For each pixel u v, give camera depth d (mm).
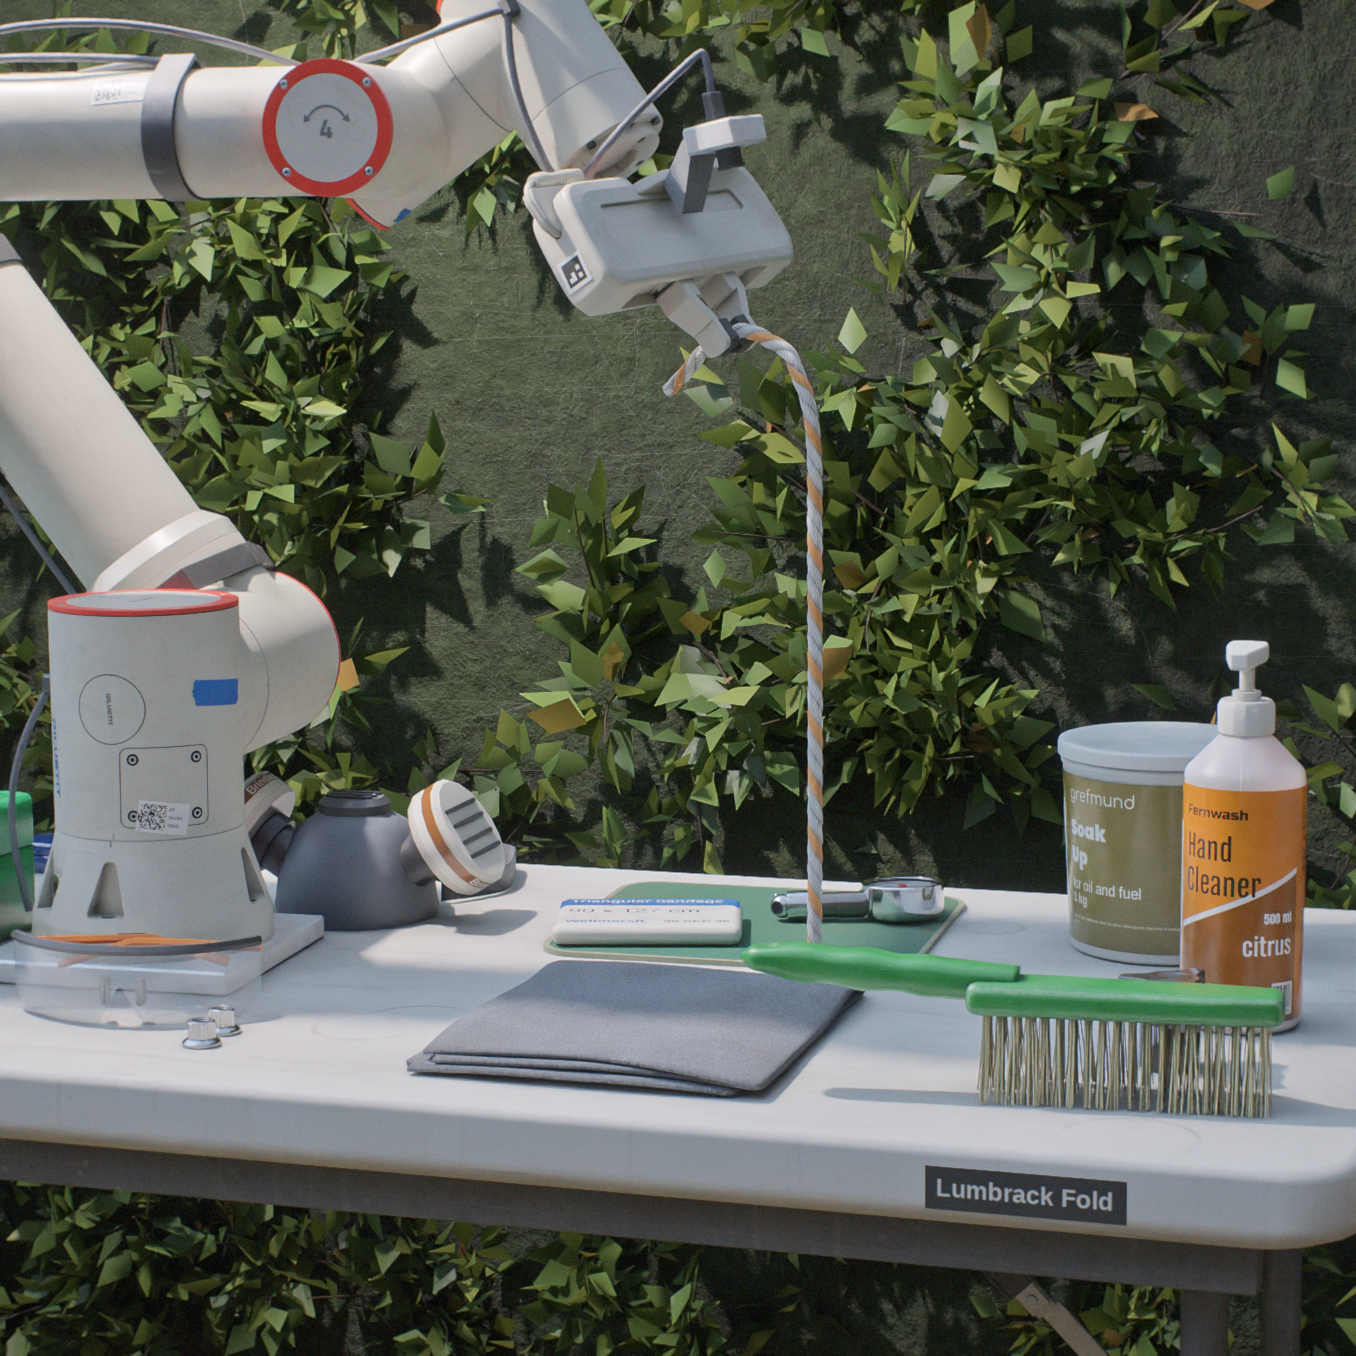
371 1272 2666
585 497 2490
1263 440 2405
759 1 2379
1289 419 2397
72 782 1865
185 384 2541
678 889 2108
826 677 2372
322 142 1781
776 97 2482
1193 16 2377
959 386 2384
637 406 2552
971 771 2511
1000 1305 2566
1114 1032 1582
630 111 1848
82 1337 2794
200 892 1862
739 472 2468
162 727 1848
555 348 2566
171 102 1805
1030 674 2485
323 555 2570
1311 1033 1728
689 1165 1556
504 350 2580
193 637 1851
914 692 2450
